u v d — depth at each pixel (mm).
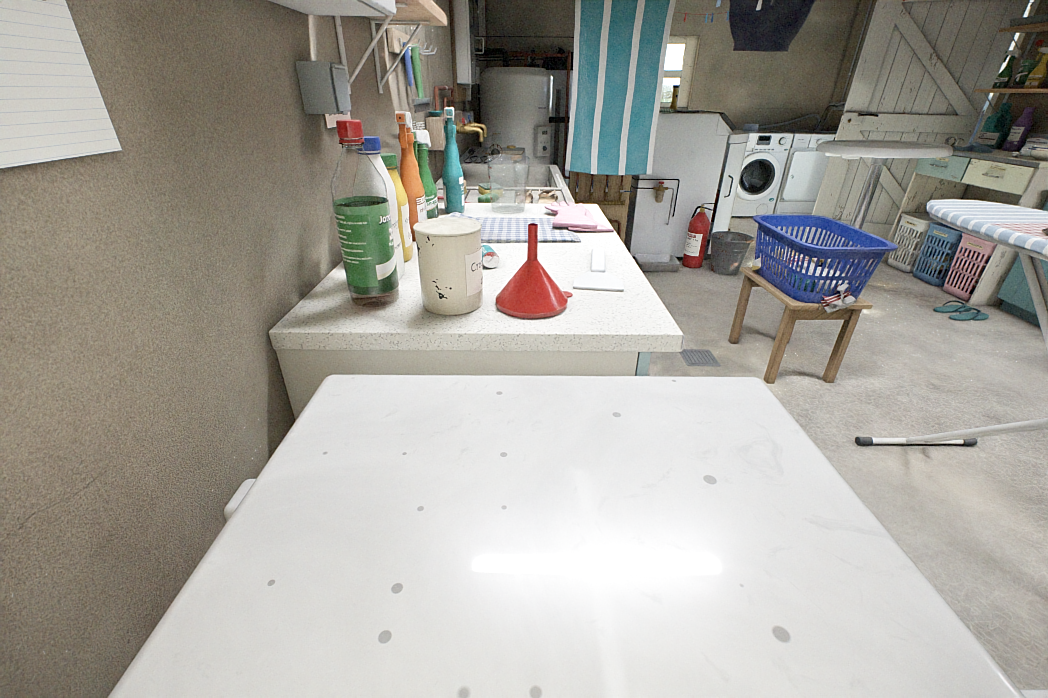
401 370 720
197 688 312
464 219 744
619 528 429
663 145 3420
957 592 1303
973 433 1562
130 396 443
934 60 3411
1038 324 2815
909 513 1547
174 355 499
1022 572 1360
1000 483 1671
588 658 331
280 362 712
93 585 406
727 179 3562
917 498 1605
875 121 3677
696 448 527
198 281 536
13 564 341
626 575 388
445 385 634
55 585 372
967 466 1745
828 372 2221
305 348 694
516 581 382
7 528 337
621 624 352
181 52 507
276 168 705
